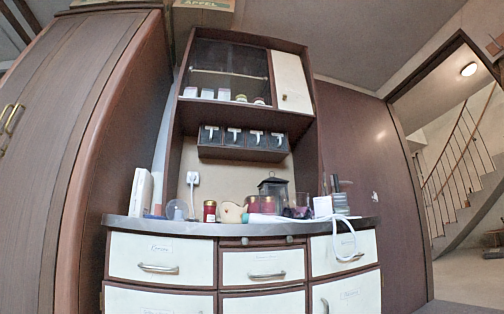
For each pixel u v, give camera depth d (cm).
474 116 197.5
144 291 38.8
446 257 184.9
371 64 145.7
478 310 57.3
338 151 123.1
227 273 45.4
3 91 38.8
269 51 107.4
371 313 46.8
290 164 118.2
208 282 43.4
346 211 72.3
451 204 235.2
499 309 48.6
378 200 115.6
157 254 43.3
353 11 102.0
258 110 88.5
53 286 26.6
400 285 93.8
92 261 39.5
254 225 49.3
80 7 62.3
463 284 95.0
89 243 39.4
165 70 102.7
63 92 44.9
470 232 189.9
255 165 112.8
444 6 77.0
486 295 66.1
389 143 141.4
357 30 116.1
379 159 130.6
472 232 186.9
